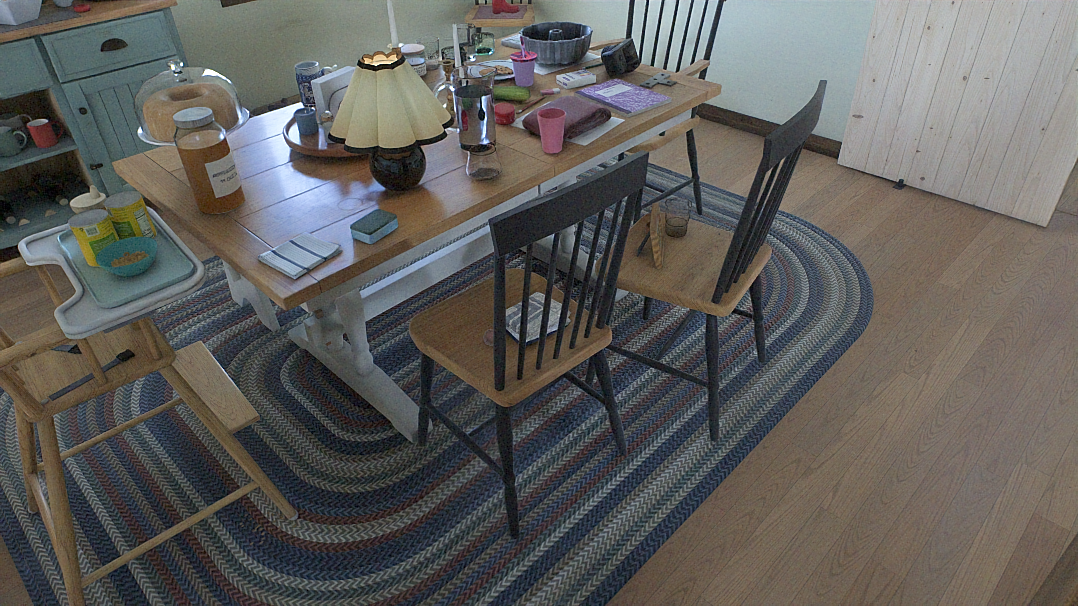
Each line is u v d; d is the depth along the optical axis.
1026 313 2.528
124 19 2.840
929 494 1.916
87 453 2.116
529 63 2.319
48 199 3.112
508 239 1.309
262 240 1.625
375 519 1.899
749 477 1.980
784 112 3.664
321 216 1.703
